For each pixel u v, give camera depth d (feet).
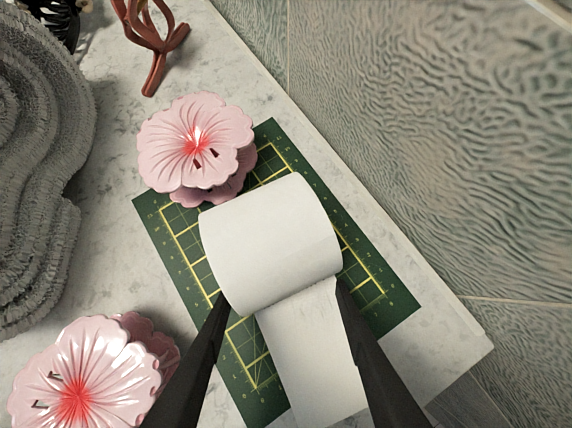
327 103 0.554
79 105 0.645
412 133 0.389
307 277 0.396
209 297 0.544
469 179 0.346
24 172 0.538
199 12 0.803
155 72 0.702
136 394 0.403
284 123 0.671
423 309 0.527
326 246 0.378
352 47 0.397
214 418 0.488
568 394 0.415
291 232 0.370
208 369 0.330
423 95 0.335
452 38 0.266
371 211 0.592
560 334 0.361
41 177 0.540
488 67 0.253
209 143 0.516
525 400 0.537
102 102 0.718
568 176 0.246
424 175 0.418
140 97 0.717
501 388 0.597
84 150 0.653
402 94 0.364
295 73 0.603
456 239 0.439
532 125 0.248
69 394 0.413
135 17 0.584
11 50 0.541
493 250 0.380
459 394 0.879
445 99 0.311
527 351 0.443
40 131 0.584
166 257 0.573
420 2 0.274
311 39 0.476
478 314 0.508
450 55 0.278
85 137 0.652
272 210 0.383
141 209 0.609
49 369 0.416
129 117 0.699
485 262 0.409
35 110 0.589
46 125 0.595
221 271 0.360
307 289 0.525
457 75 0.283
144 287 0.565
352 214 0.592
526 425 0.594
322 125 0.633
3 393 0.517
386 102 0.400
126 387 0.404
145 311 0.550
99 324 0.433
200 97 0.553
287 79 0.660
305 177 0.614
